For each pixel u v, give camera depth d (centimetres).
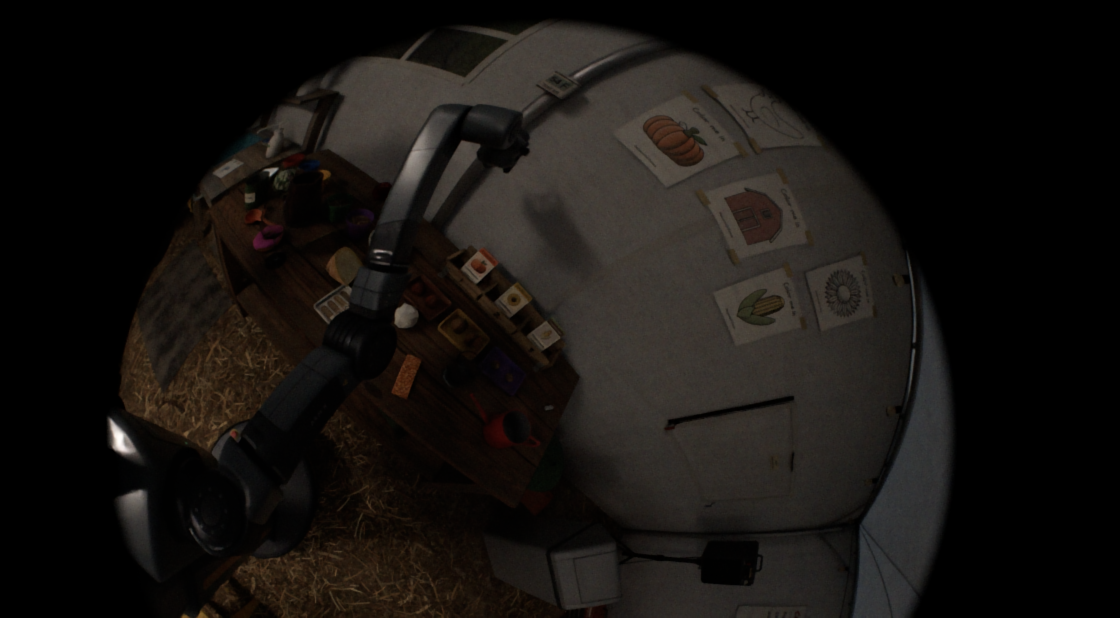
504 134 18.9
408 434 115.3
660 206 46.7
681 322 74.1
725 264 50.7
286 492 73.2
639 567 215.9
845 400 50.6
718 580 129.0
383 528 120.0
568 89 19.8
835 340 41.4
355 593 101.1
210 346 57.6
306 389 26.4
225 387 67.6
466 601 141.0
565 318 93.7
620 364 101.3
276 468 22.7
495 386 80.6
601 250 66.1
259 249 30.4
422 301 67.0
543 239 70.1
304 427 27.0
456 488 105.8
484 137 19.5
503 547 139.1
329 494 104.4
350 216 46.2
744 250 43.4
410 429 62.2
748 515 141.2
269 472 21.8
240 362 74.0
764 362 66.7
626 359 97.9
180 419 43.5
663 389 100.7
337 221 47.5
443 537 140.9
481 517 159.1
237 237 23.6
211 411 60.9
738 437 96.7
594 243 65.0
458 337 73.8
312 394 26.9
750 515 140.1
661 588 186.4
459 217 70.7
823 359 49.3
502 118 16.3
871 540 53.5
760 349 64.3
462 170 53.8
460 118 15.8
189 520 9.5
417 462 116.3
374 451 123.8
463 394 73.1
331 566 96.8
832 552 88.2
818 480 85.0
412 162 19.9
